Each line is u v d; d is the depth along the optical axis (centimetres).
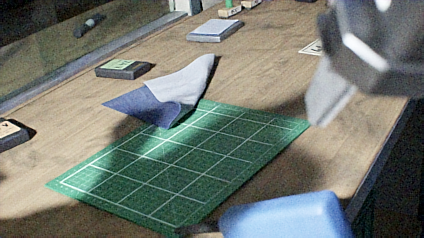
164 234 58.7
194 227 55.1
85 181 69.8
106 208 63.8
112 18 143.7
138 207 63.4
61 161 75.8
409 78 24.5
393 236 146.6
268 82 94.2
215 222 53.3
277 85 92.6
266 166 69.6
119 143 78.4
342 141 73.4
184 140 77.3
